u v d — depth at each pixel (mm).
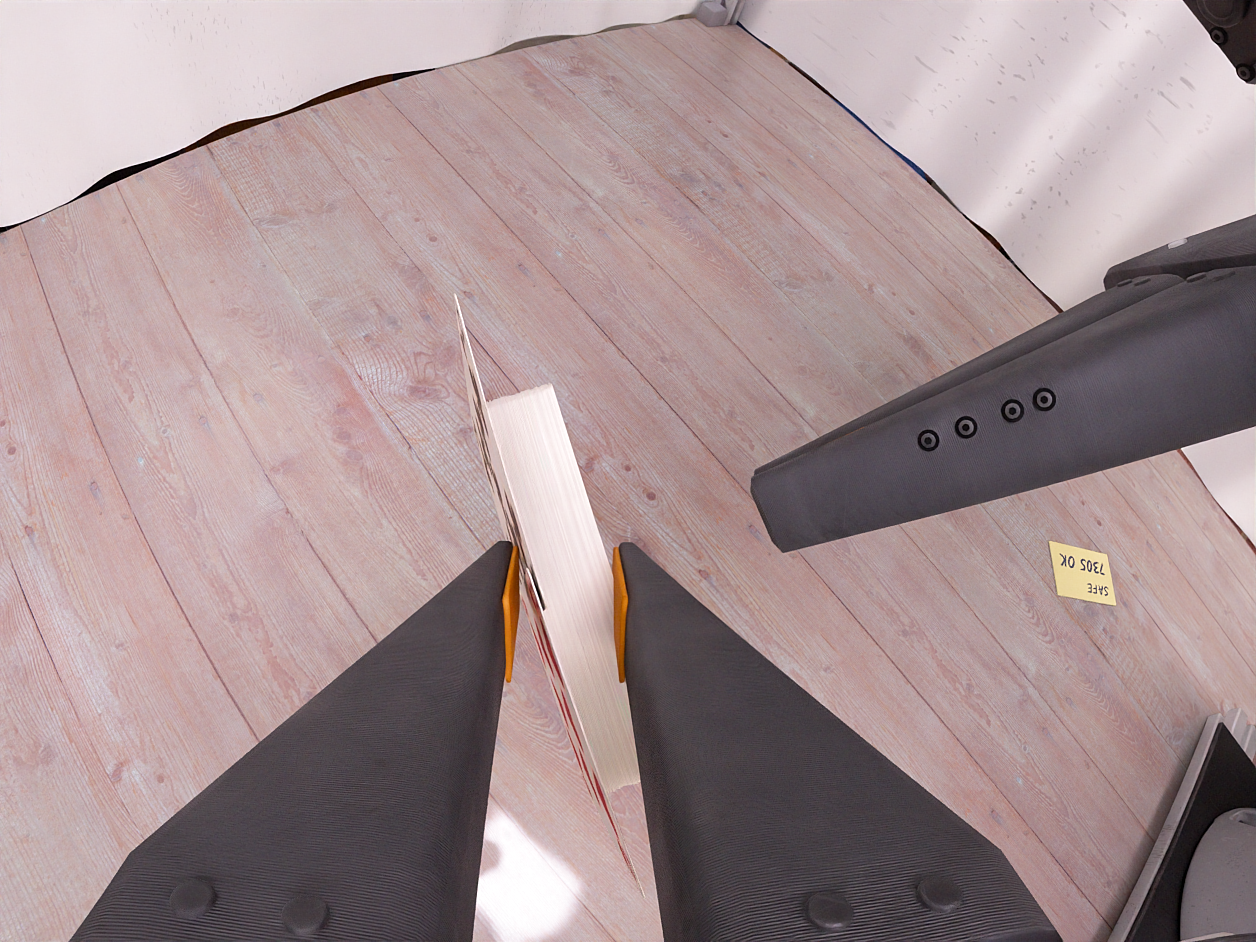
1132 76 605
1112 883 477
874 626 531
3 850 305
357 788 71
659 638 112
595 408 554
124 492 422
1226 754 512
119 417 443
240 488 449
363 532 460
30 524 391
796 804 72
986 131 768
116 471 426
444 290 568
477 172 642
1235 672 624
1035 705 537
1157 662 596
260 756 75
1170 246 159
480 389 132
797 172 778
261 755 75
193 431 456
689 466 552
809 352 644
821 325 666
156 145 544
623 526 514
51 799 325
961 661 537
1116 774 526
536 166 666
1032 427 122
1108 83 629
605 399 560
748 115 809
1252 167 554
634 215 668
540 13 752
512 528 156
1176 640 617
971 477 131
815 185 775
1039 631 572
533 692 443
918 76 788
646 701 100
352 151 616
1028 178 762
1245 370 98
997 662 546
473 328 558
